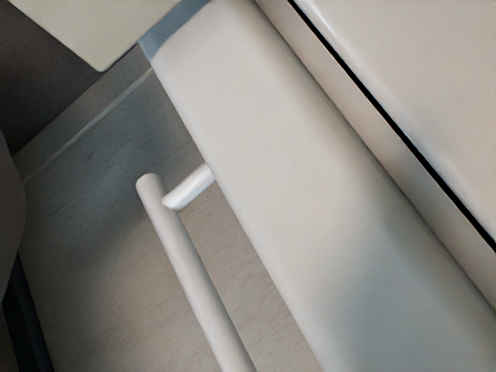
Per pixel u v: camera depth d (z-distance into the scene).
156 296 1.201
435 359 0.226
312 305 0.254
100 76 1.469
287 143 0.285
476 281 0.241
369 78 0.279
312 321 0.252
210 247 1.185
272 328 1.072
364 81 0.282
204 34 0.332
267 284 1.105
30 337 1.235
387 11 0.286
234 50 0.319
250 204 0.284
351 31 0.291
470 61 0.260
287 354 1.045
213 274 1.162
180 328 1.153
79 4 0.305
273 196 0.279
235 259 1.152
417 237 0.247
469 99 0.254
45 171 1.459
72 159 1.433
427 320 0.231
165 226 0.355
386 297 0.241
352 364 0.238
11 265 0.122
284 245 0.268
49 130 1.482
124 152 1.369
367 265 0.249
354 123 0.289
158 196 0.366
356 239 0.254
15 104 1.438
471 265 0.244
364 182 0.263
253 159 0.291
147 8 0.318
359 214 0.258
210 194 1.228
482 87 0.253
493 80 0.252
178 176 1.279
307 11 0.310
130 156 1.357
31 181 1.468
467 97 0.255
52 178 1.441
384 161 0.276
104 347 1.213
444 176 0.251
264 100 0.300
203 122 0.313
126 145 1.374
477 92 0.254
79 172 1.409
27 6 0.298
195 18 0.340
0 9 1.309
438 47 0.268
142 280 1.228
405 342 0.232
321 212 0.266
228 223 1.186
